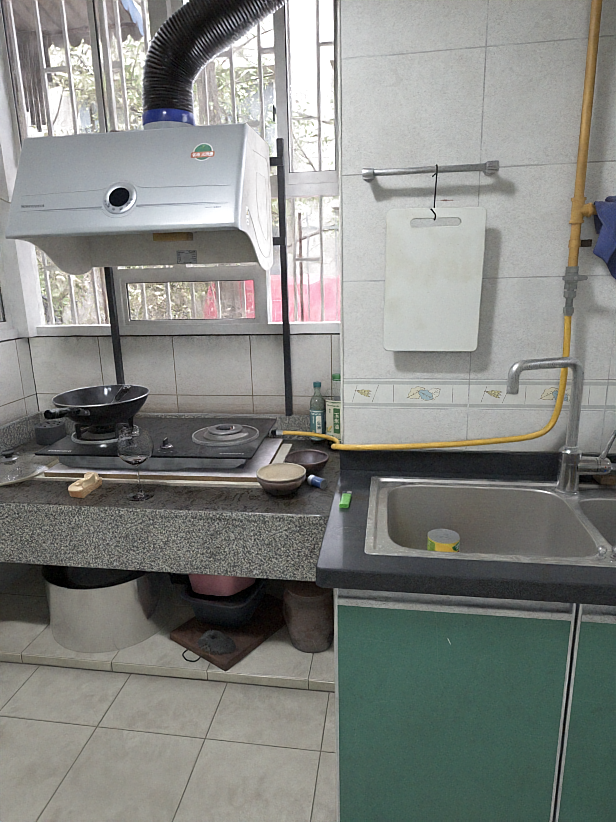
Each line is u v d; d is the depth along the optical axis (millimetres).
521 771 1080
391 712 1093
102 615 1841
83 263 2160
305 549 1616
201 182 1657
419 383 1444
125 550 1714
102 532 1710
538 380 1396
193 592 2010
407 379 1447
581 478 1408
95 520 1703
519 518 1378
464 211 1283
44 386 2448
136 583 1871
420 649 1048
